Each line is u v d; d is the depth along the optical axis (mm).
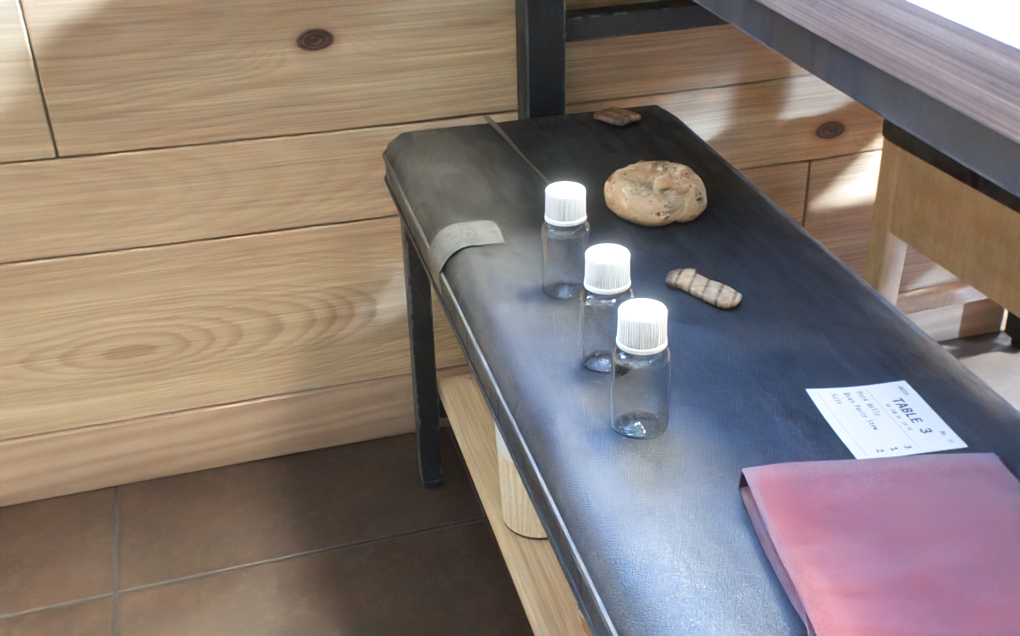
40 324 1381
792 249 1026
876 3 652
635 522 714
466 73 1383
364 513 1438
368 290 1473
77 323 1392
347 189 1407
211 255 1398
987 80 575
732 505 729
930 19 610
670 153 1218
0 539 1416
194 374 1460
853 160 1583
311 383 1510
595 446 782
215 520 1434
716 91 1483
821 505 693
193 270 1400
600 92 1440
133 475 1495
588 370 864
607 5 1394
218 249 1397
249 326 1451
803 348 888
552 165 1197
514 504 1165
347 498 1463
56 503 1470
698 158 1205
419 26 1344
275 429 1520
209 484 1494
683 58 1450
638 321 749
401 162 1232
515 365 879
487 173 1182
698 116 1491
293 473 1510
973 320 1759
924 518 681
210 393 1478
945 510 687
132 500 1471
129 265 1377
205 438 1499
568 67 1414
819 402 819
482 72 1388
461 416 1367
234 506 1456
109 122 1301
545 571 1139
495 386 885
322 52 1328
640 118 1293
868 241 1649
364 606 1302
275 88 1331
